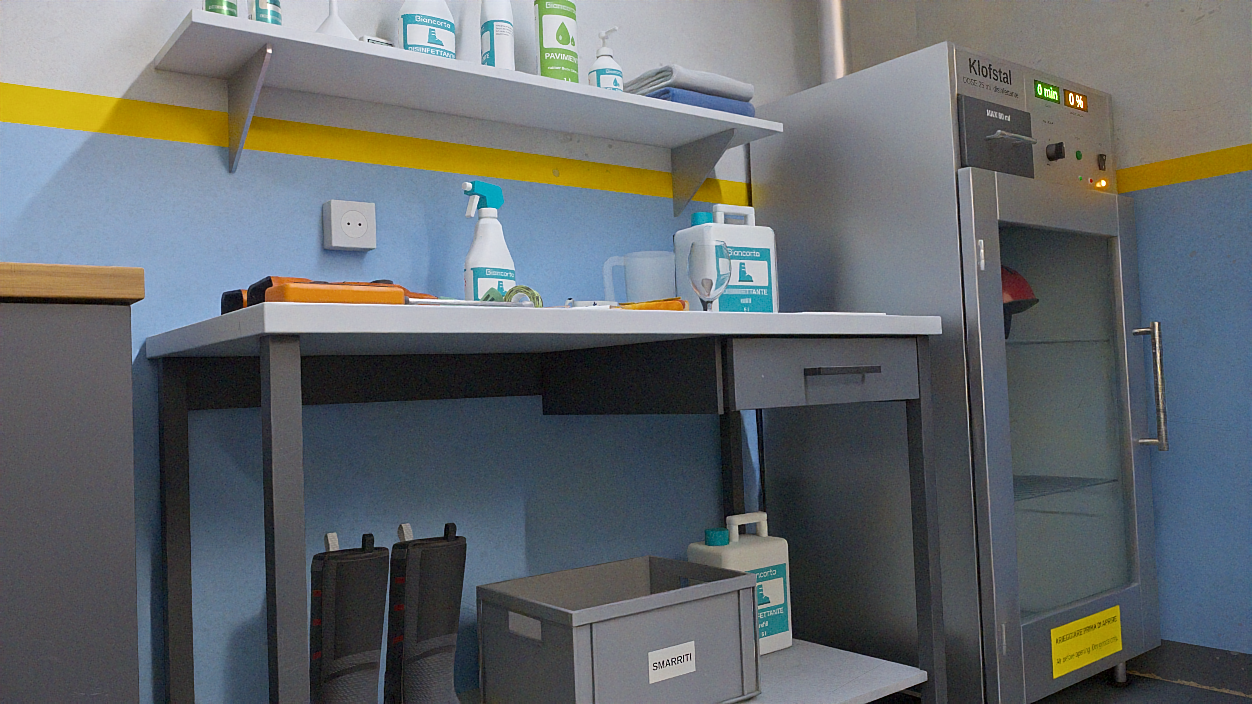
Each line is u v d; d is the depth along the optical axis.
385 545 1.767
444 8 1.748
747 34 2.433
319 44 1.494
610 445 2.094
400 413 1.801
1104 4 2.438
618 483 2.102
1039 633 1.946
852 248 2.122
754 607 1.707
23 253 1.444
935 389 1.957
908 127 2.004
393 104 1.816
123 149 1.536
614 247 2.133
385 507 1.772
